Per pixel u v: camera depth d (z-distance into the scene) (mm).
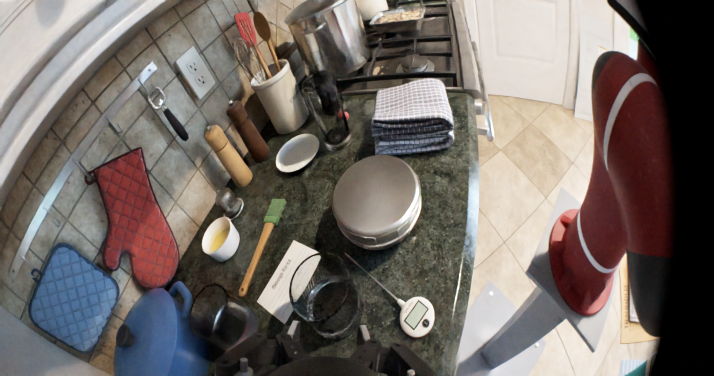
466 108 437
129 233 469
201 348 395
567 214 261
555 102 1010
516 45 1034
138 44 457
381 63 727
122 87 450
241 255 530
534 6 725
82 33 162
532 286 734
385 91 508
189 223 638
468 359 772
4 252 265
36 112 144
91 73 356
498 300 818
